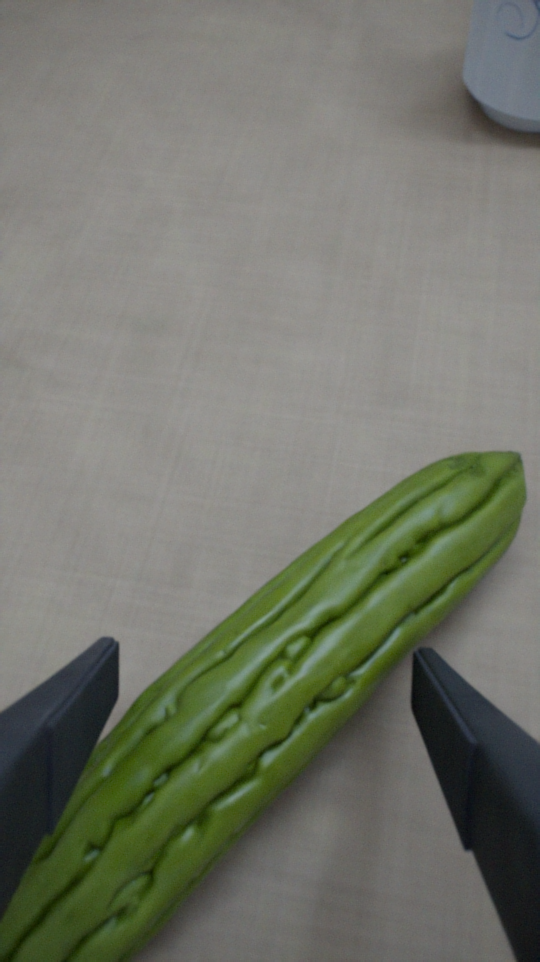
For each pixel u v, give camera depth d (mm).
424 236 297
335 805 188
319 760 194
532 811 104
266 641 170
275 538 228
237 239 299
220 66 365
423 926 174
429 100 345
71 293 286
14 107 352
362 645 173
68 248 299
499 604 215
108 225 306
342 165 322
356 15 386
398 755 194
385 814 187
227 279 288
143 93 355
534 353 264
